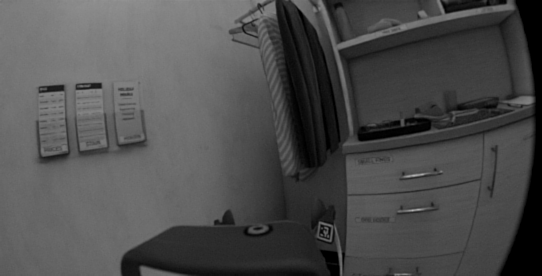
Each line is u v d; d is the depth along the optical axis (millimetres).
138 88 650
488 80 252
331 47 951
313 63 743
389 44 649
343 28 720
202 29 924
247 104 1098
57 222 362
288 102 689
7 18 247
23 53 324
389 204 467
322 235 155
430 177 356
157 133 690
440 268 243
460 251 190
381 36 563
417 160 398
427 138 364
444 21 332
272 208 1147
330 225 150
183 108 790
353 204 570
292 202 1224
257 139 1121
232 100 1012
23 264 209
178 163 736
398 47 662
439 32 434
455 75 431
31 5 322
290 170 660
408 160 423
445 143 317
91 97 508
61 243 350
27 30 326
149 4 710
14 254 195
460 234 214
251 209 1004
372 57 779
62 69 443
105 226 483
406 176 401
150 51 703
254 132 1109
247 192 999
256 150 1101
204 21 941
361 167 551
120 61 607
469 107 328
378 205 498
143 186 615
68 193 416
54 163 398
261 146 1140
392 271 411
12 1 248
